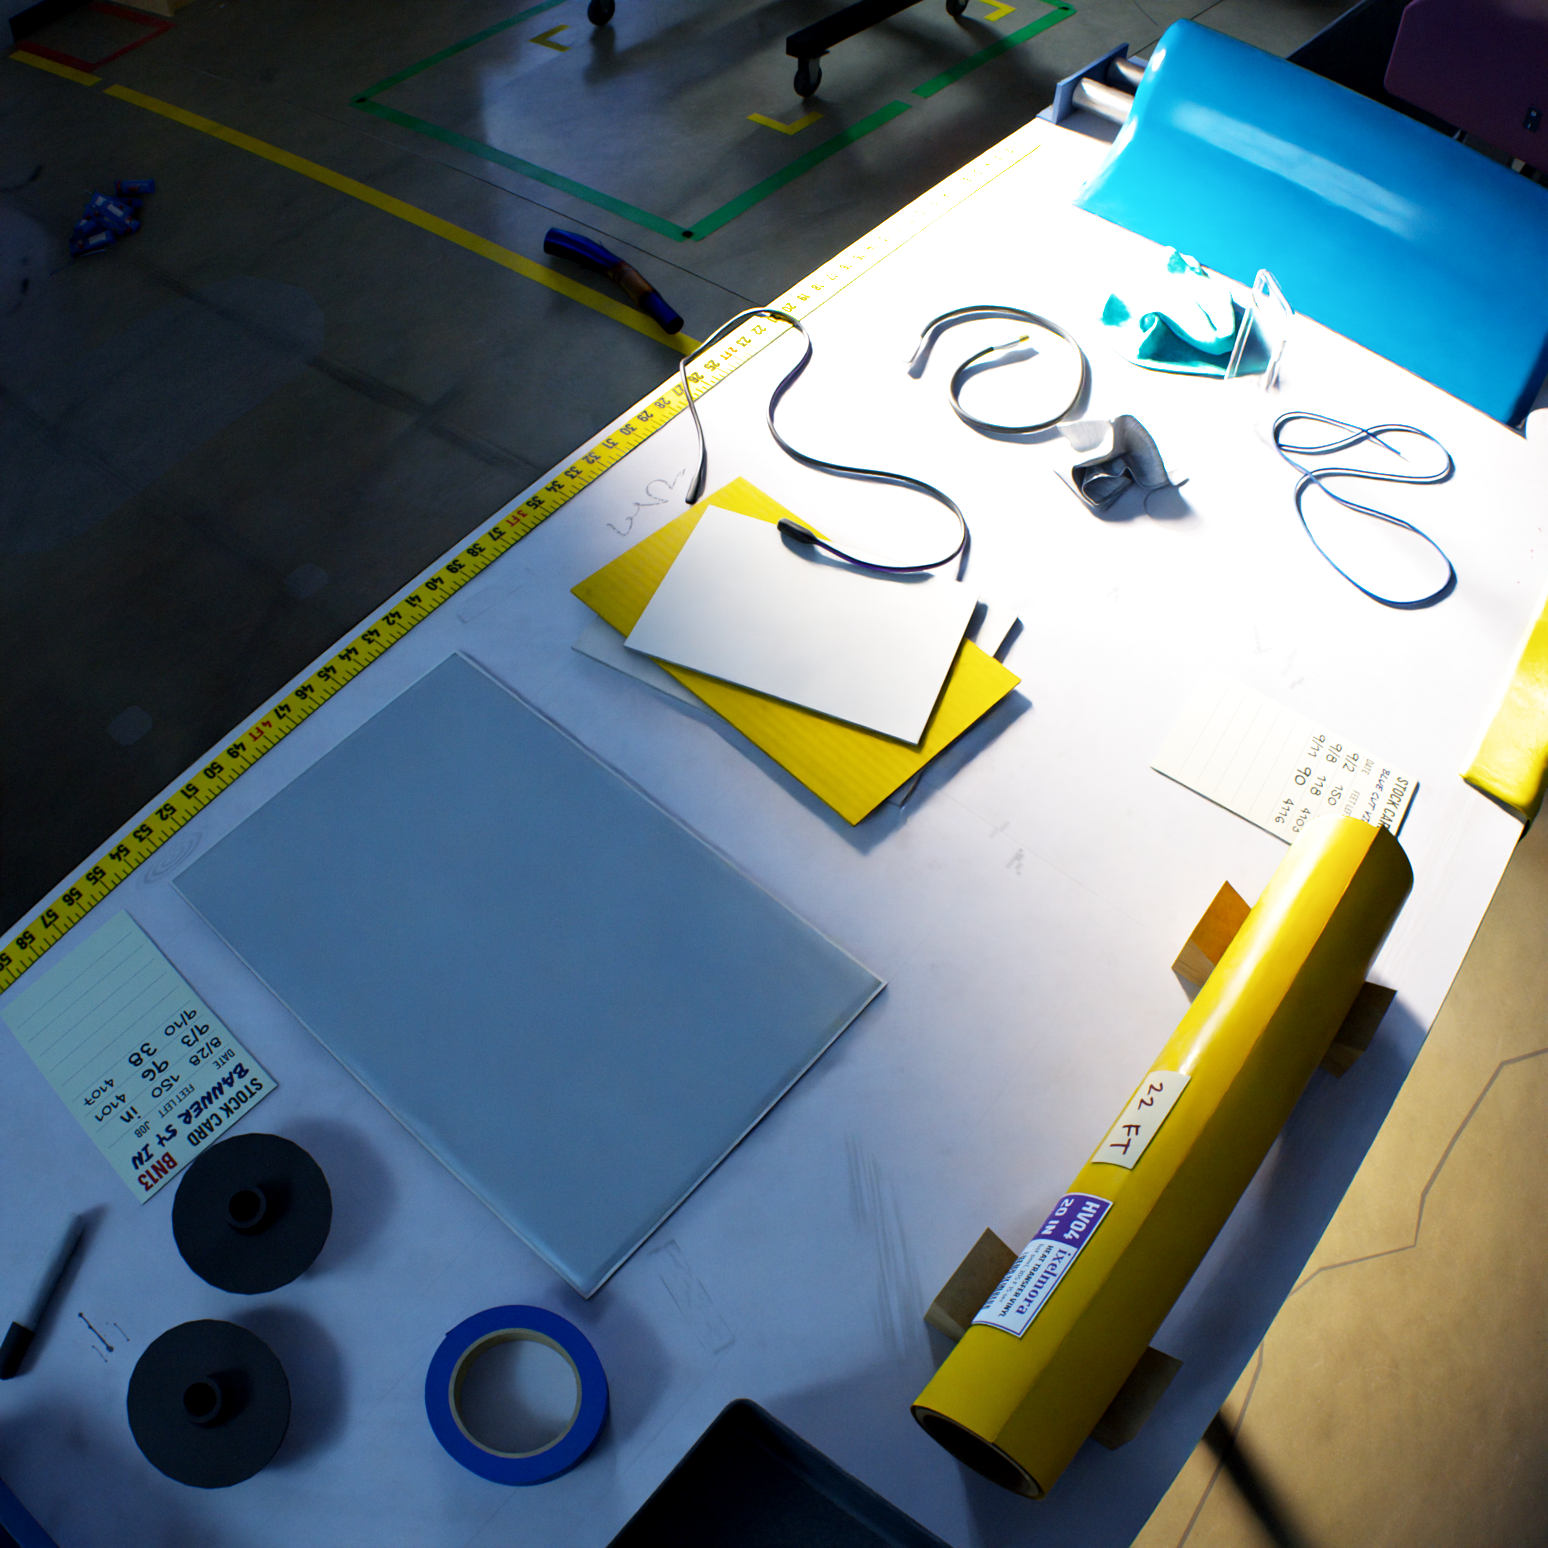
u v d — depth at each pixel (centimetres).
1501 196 138.2
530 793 106.9
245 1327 83.5
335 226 297.3
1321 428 134.6
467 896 101.7
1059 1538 77.1
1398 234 146.0
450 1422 78.5
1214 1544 150.0
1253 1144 81.7
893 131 323.2
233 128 326.9
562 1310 85.2
